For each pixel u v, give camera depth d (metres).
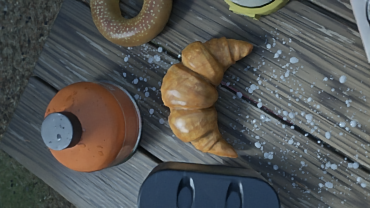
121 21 0.502
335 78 0.453
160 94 0.523
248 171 0.158
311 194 0.467
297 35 0.464
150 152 0.532
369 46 0.421
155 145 0.528
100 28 0.511
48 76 0.578
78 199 0.571
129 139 0.507
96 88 0.493
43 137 0.469
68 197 0.576
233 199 0.145
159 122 0.525
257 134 0.484
